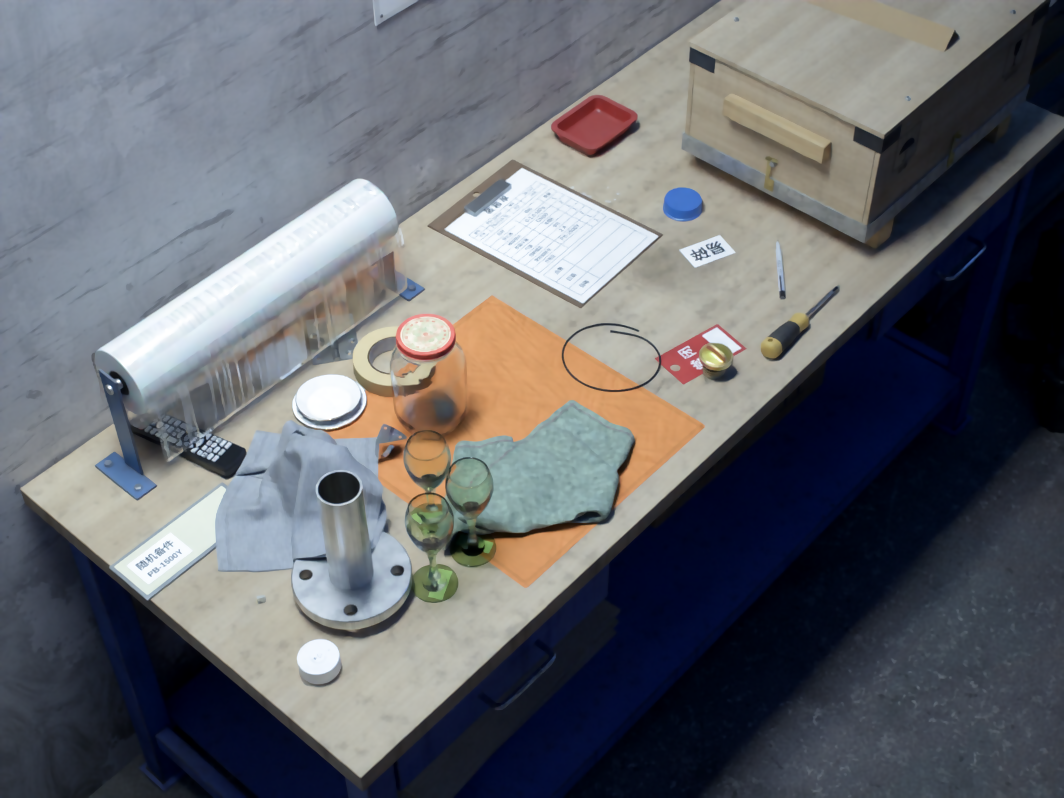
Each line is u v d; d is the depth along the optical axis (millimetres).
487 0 2634
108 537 2287
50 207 2137
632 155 2865
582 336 2552
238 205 2419
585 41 2914
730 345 2532
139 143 2202
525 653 2307
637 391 2466
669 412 2435
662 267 2661
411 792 2689
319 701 2095
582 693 2848
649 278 2643
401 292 2623
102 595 2497
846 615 3149
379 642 2157
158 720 2792
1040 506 3329
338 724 2071
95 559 2285
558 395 2463
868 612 3153
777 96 2579
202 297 2290
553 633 2349
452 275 2655
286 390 2480
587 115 2936
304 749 2778
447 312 2595
